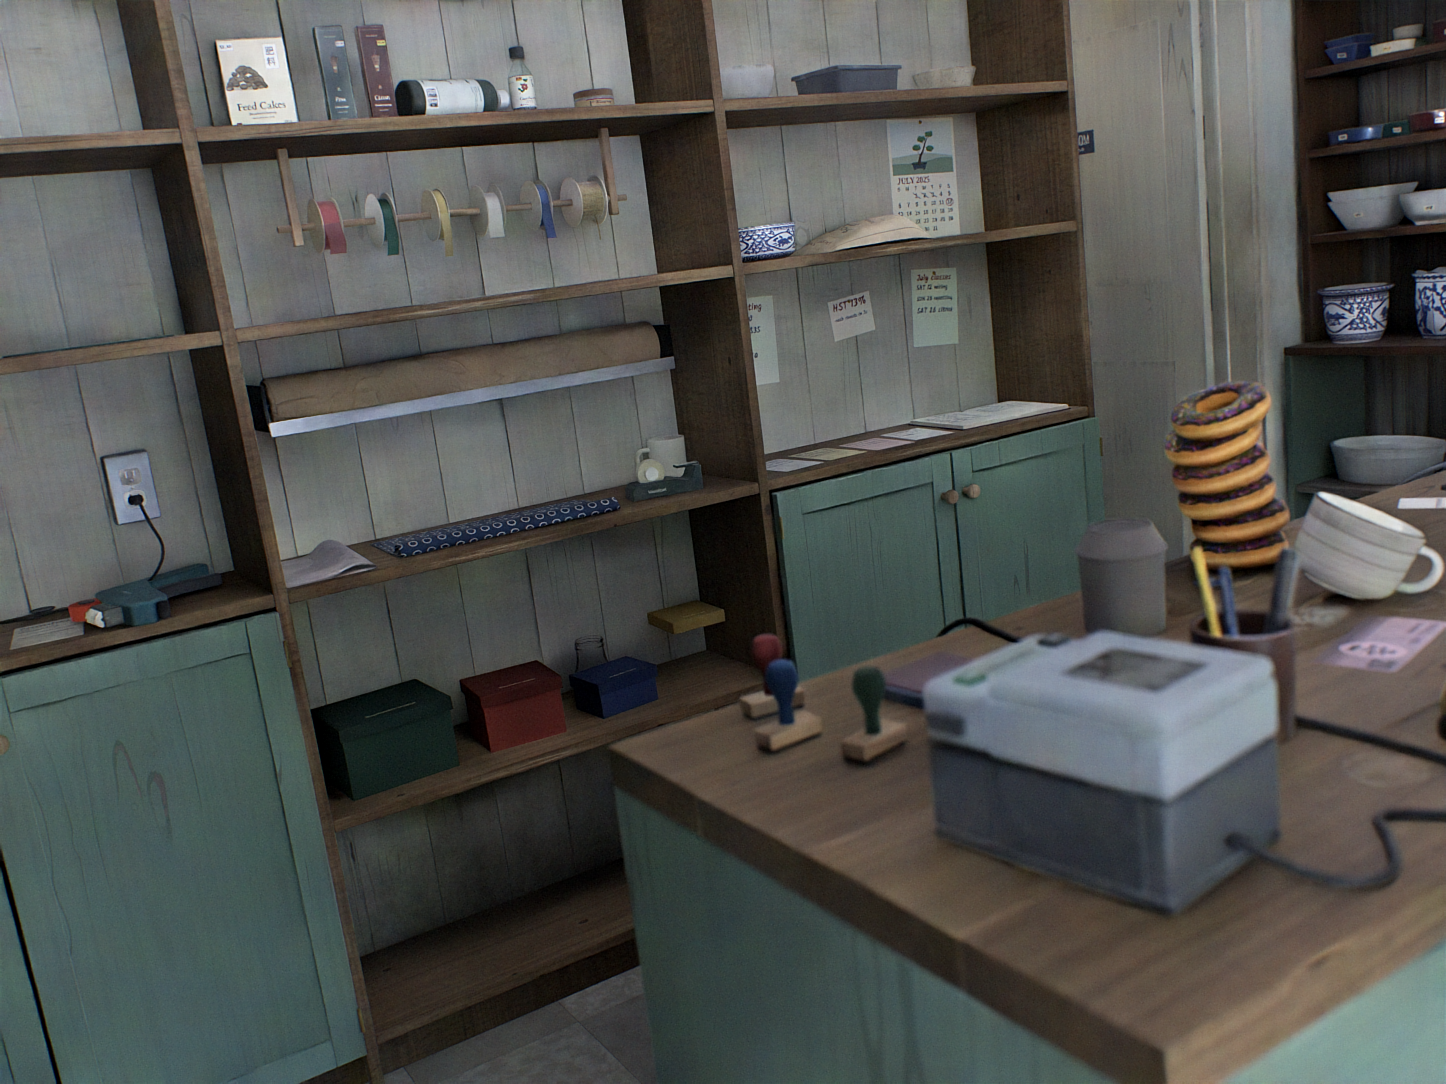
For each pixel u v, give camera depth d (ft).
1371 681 3.605
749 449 8.387
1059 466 9.710
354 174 7.761
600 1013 7.959
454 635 8.431
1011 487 9.477
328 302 7.768
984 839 2.859
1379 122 12.509
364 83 7.151
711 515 8.983
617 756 3.806
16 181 6.852
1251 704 2.638
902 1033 2.819
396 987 7.914
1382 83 12.405
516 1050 7.685
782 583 8.544
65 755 6.361
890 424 10.118
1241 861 2.667
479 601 8.494
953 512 9.184
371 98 7.140
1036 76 9.609
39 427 7.041
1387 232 11.813
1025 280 10.136
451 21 7.960
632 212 8.749
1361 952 2.419
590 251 8.621
